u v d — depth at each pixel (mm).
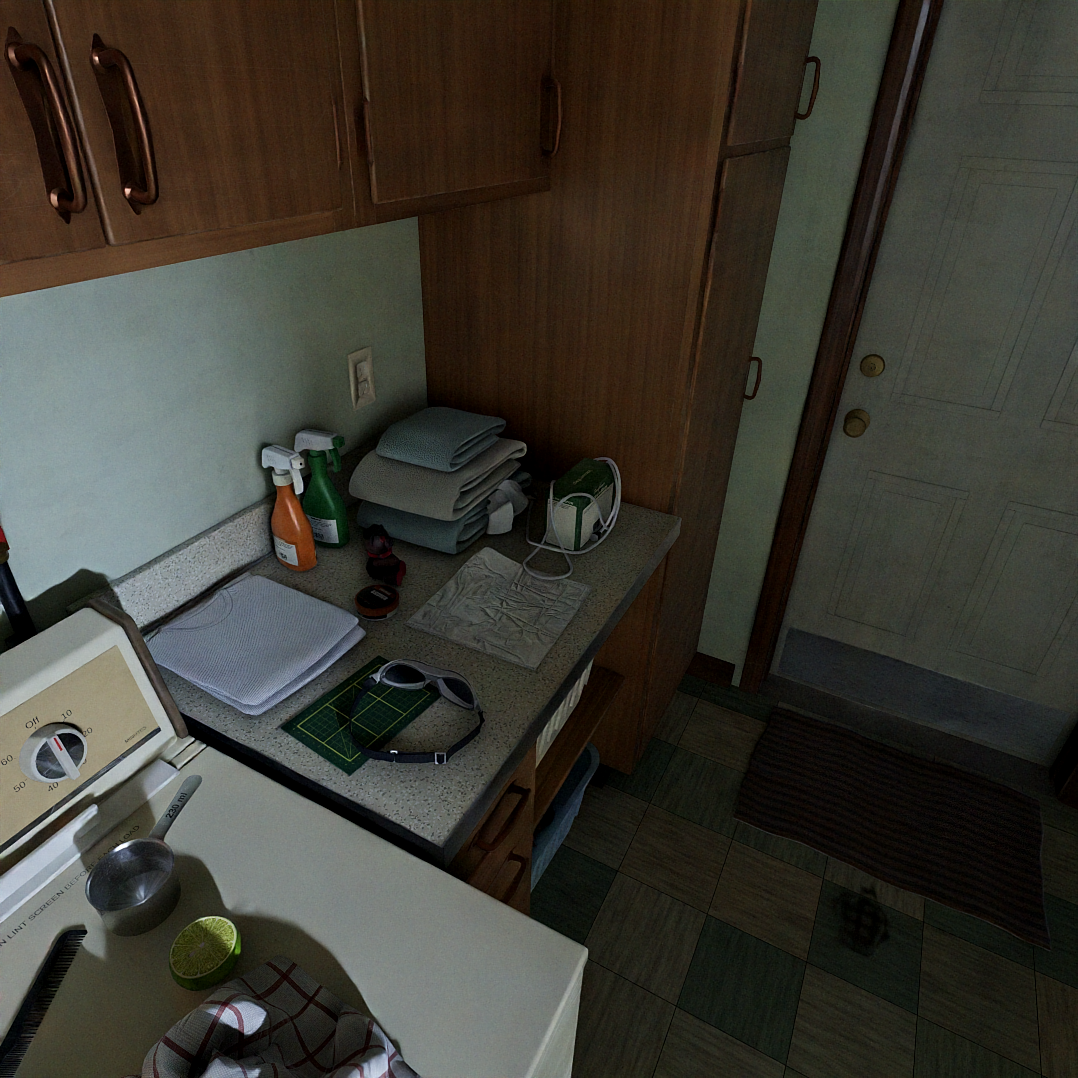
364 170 878
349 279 1343
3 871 769
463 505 1315
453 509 1315
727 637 2302
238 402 1190
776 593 2136
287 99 741
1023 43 1443
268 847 812
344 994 683
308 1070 621
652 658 1741
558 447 1558
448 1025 663
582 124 1235
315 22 747
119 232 626
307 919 744
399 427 1363
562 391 1490
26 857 758
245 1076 544
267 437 1266
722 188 1201
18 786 775
